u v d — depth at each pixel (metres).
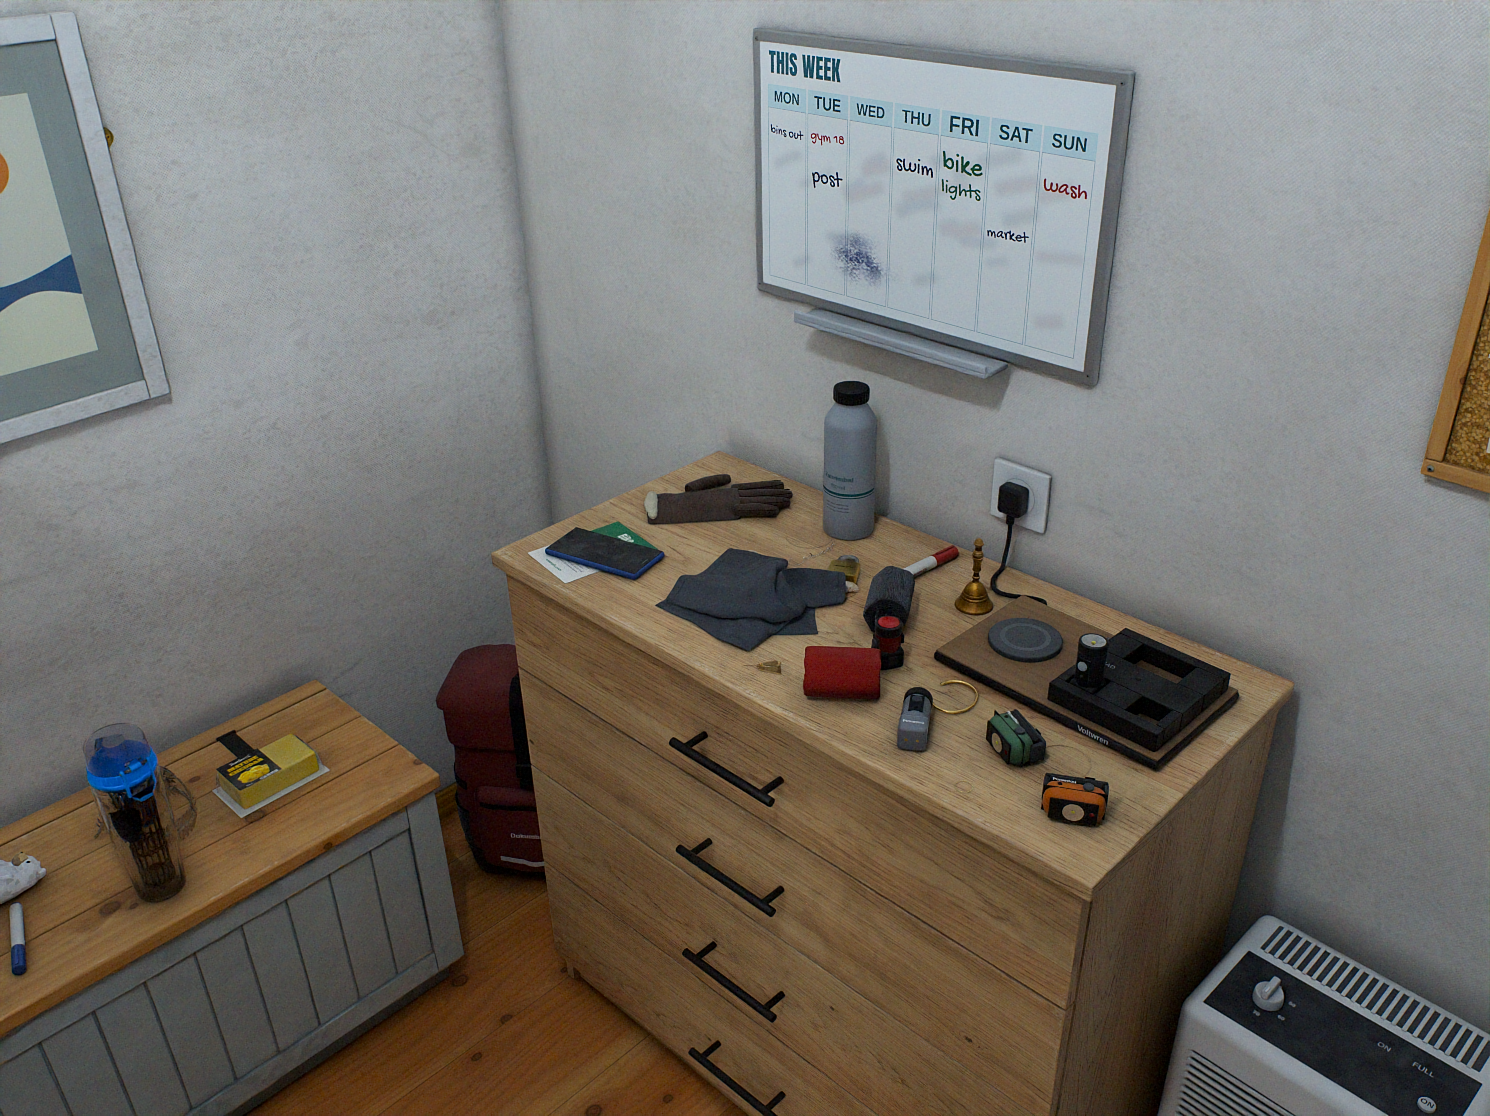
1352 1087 1.385
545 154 2.121
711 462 2.018
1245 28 1.271
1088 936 1.281
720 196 1.873
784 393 1.934
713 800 1.635
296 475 2.083
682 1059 2.050
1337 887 1.570
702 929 1.780
